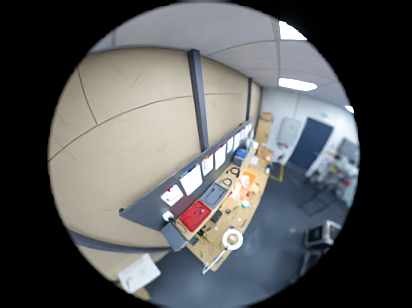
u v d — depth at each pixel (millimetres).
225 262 1050
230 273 850
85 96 136
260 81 1223
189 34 189
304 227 1067
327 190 1336
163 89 383
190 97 531
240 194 1437
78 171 183
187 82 462
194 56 345
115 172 342
